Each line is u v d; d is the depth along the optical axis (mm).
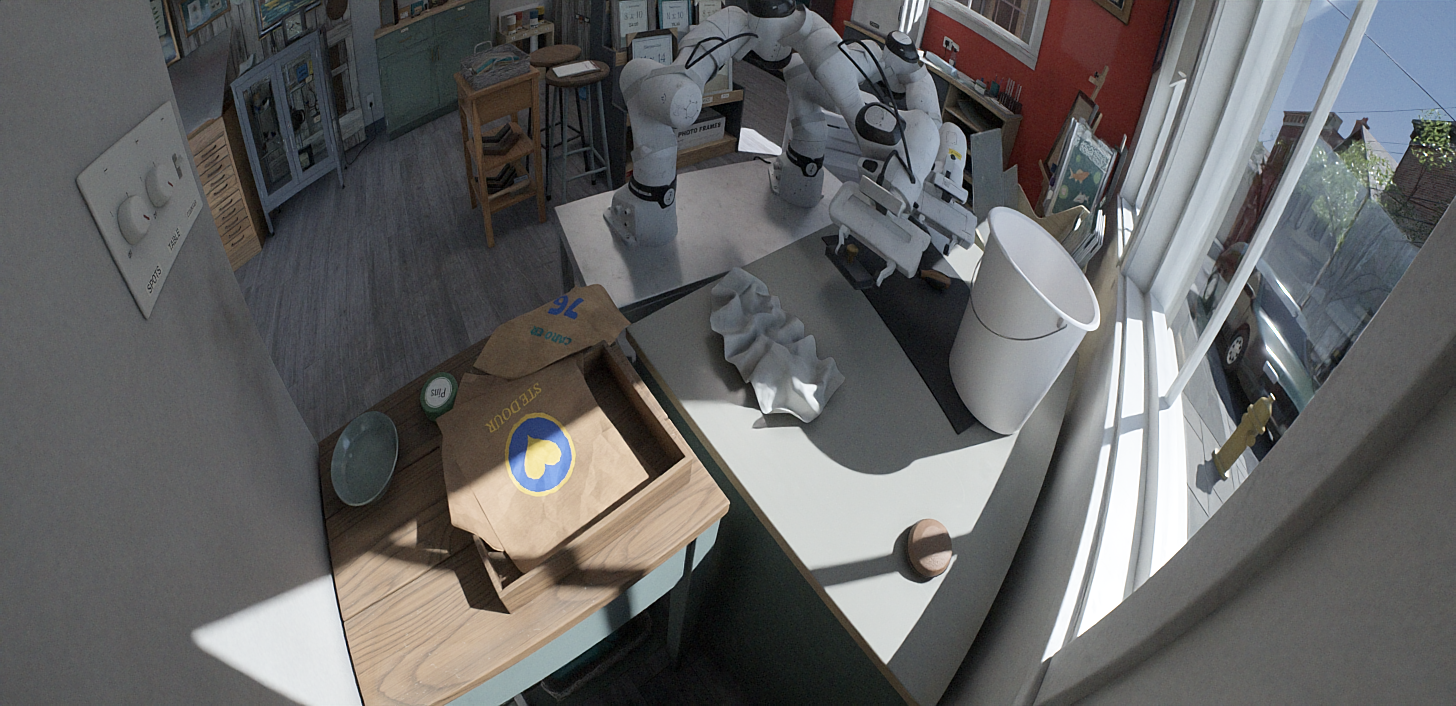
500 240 2164
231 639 152
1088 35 1810
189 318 197
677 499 564
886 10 2749
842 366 786
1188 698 97
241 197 1675
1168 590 163
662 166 1080
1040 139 2527
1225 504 132
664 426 570
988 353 676
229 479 226
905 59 1169
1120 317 733
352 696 316
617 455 581
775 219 1342
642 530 533
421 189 2452
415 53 2662
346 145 2845
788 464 659
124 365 98
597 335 707
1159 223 723
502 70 1675
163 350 149
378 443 528
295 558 323
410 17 2548
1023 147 2687
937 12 2828
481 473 514
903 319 880
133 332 110
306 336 1622
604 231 1220
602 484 553
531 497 527
